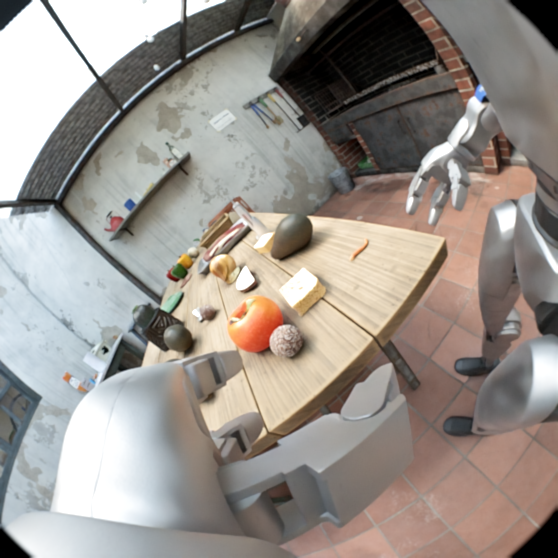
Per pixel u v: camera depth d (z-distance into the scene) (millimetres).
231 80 1568
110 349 1771
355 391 65
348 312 223
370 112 1327
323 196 2407
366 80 1464
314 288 262
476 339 536
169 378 54
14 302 1101
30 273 1381
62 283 1624
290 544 364
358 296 228
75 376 1435
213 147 1818
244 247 667
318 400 185
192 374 96
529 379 66
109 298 1916
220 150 1853
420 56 758
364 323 199
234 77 1561
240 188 2064
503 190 687
